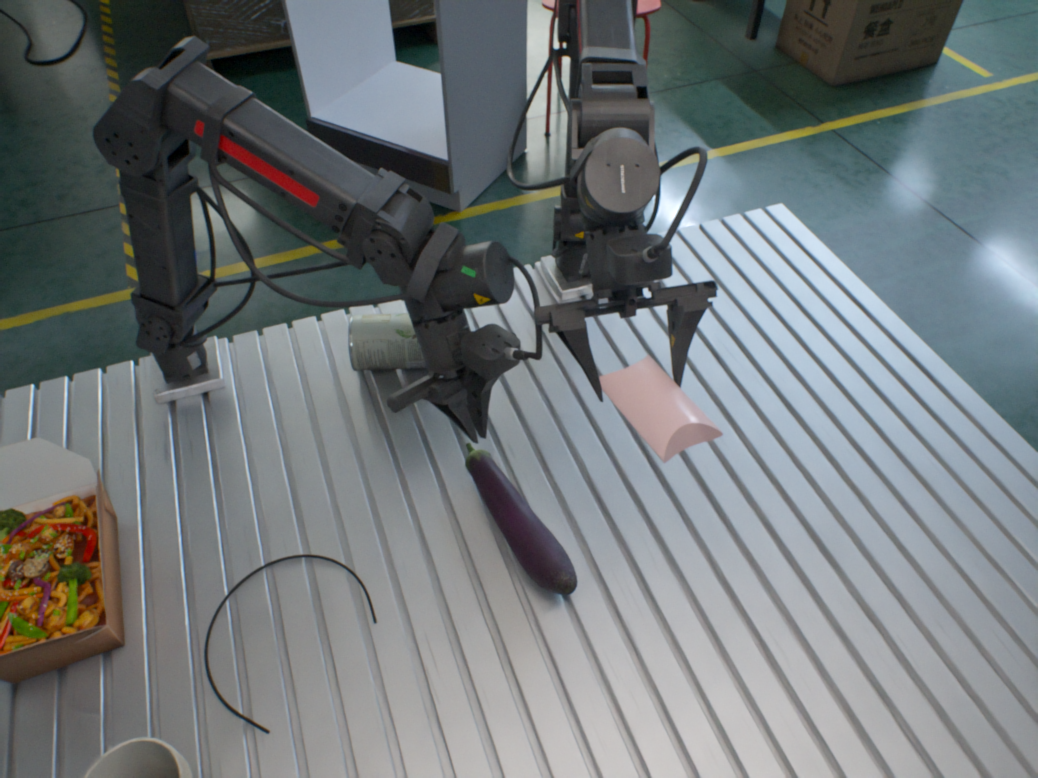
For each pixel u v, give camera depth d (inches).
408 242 27.90
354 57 107.84
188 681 29.47
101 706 28.85
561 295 43.82
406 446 37.08
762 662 30.01
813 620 31.18
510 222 102.94
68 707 28.81
